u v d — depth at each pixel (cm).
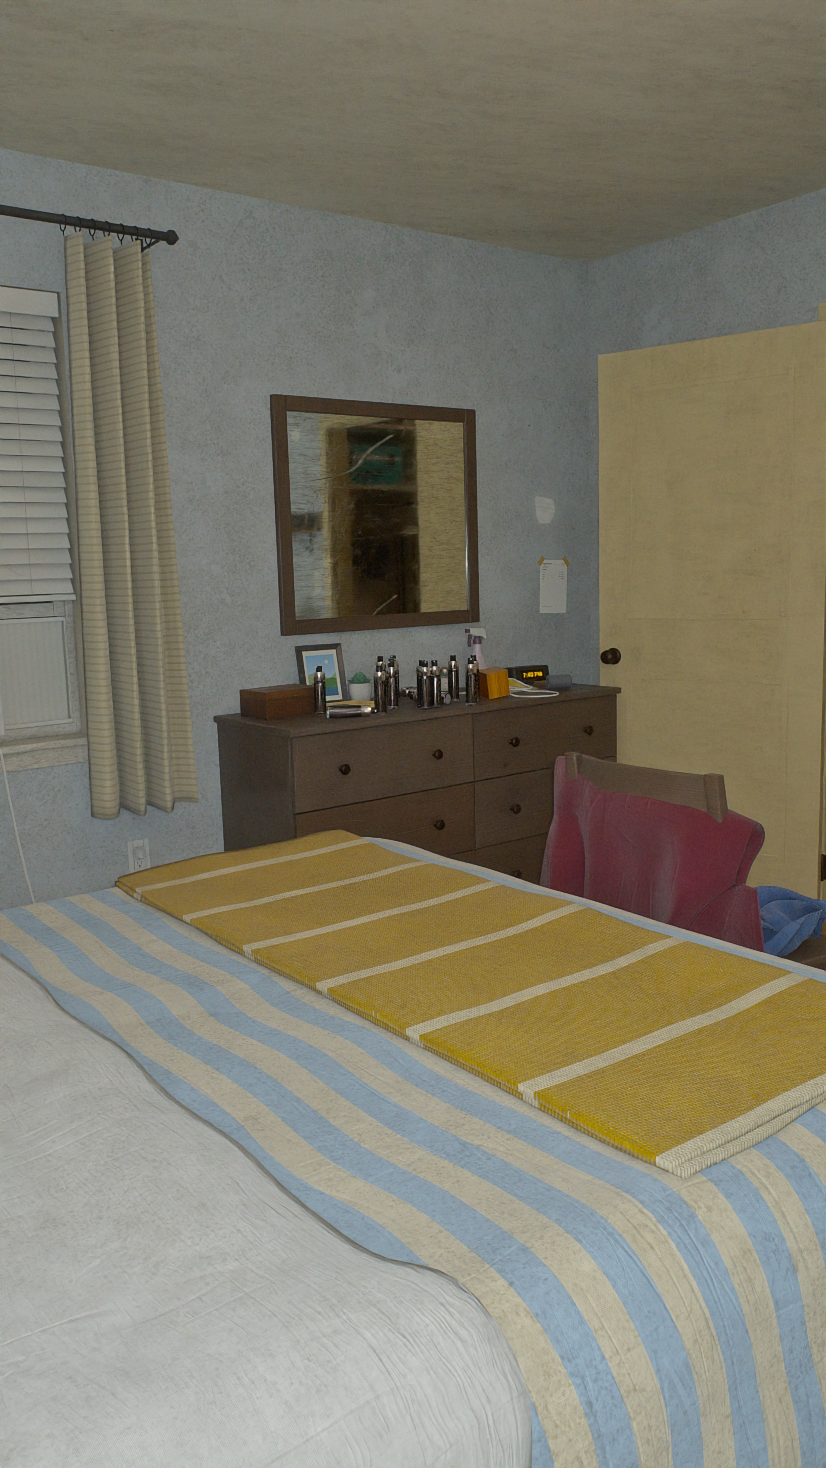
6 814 323.7
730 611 390.3
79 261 301.4
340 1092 139.9
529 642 442.2
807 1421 113.2
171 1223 105.1
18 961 191.0
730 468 383.4
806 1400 113.7
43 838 331.1
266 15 235.9
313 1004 168.4
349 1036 156.5
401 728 347.7
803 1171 120.9
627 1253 105.8
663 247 411.0
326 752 331.7
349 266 374.8
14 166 306.9
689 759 407.3
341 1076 144.3
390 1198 116.0
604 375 407.2
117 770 338.6
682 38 252.0
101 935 203.4
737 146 319.6
